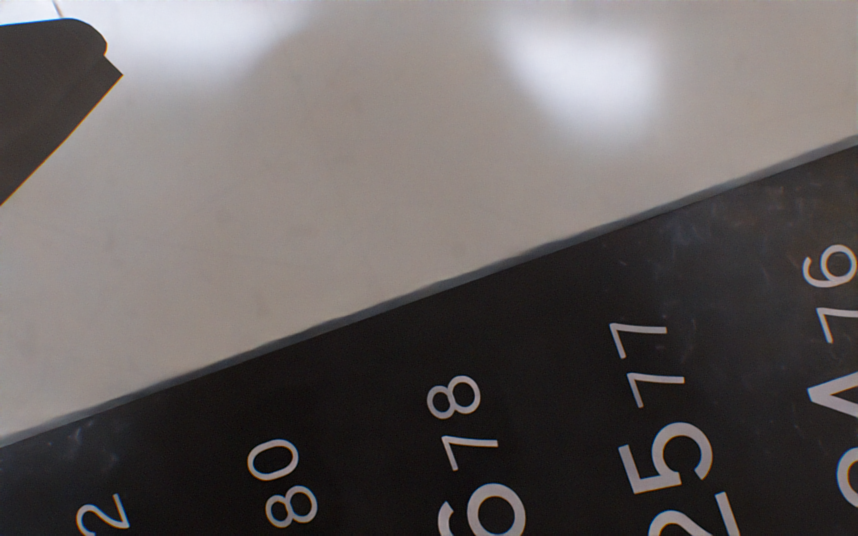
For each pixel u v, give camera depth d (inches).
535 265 3.90
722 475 3.88
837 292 3.82
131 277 4.05
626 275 3.88
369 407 3.97
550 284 3.90
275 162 3.98
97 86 3.13
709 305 3.86
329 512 4.00
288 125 3.97
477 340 3.93
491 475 3.95
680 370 3.88
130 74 4.01
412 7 3.92
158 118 4.01
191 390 4.02
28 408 4.10
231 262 4.01
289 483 4.01
